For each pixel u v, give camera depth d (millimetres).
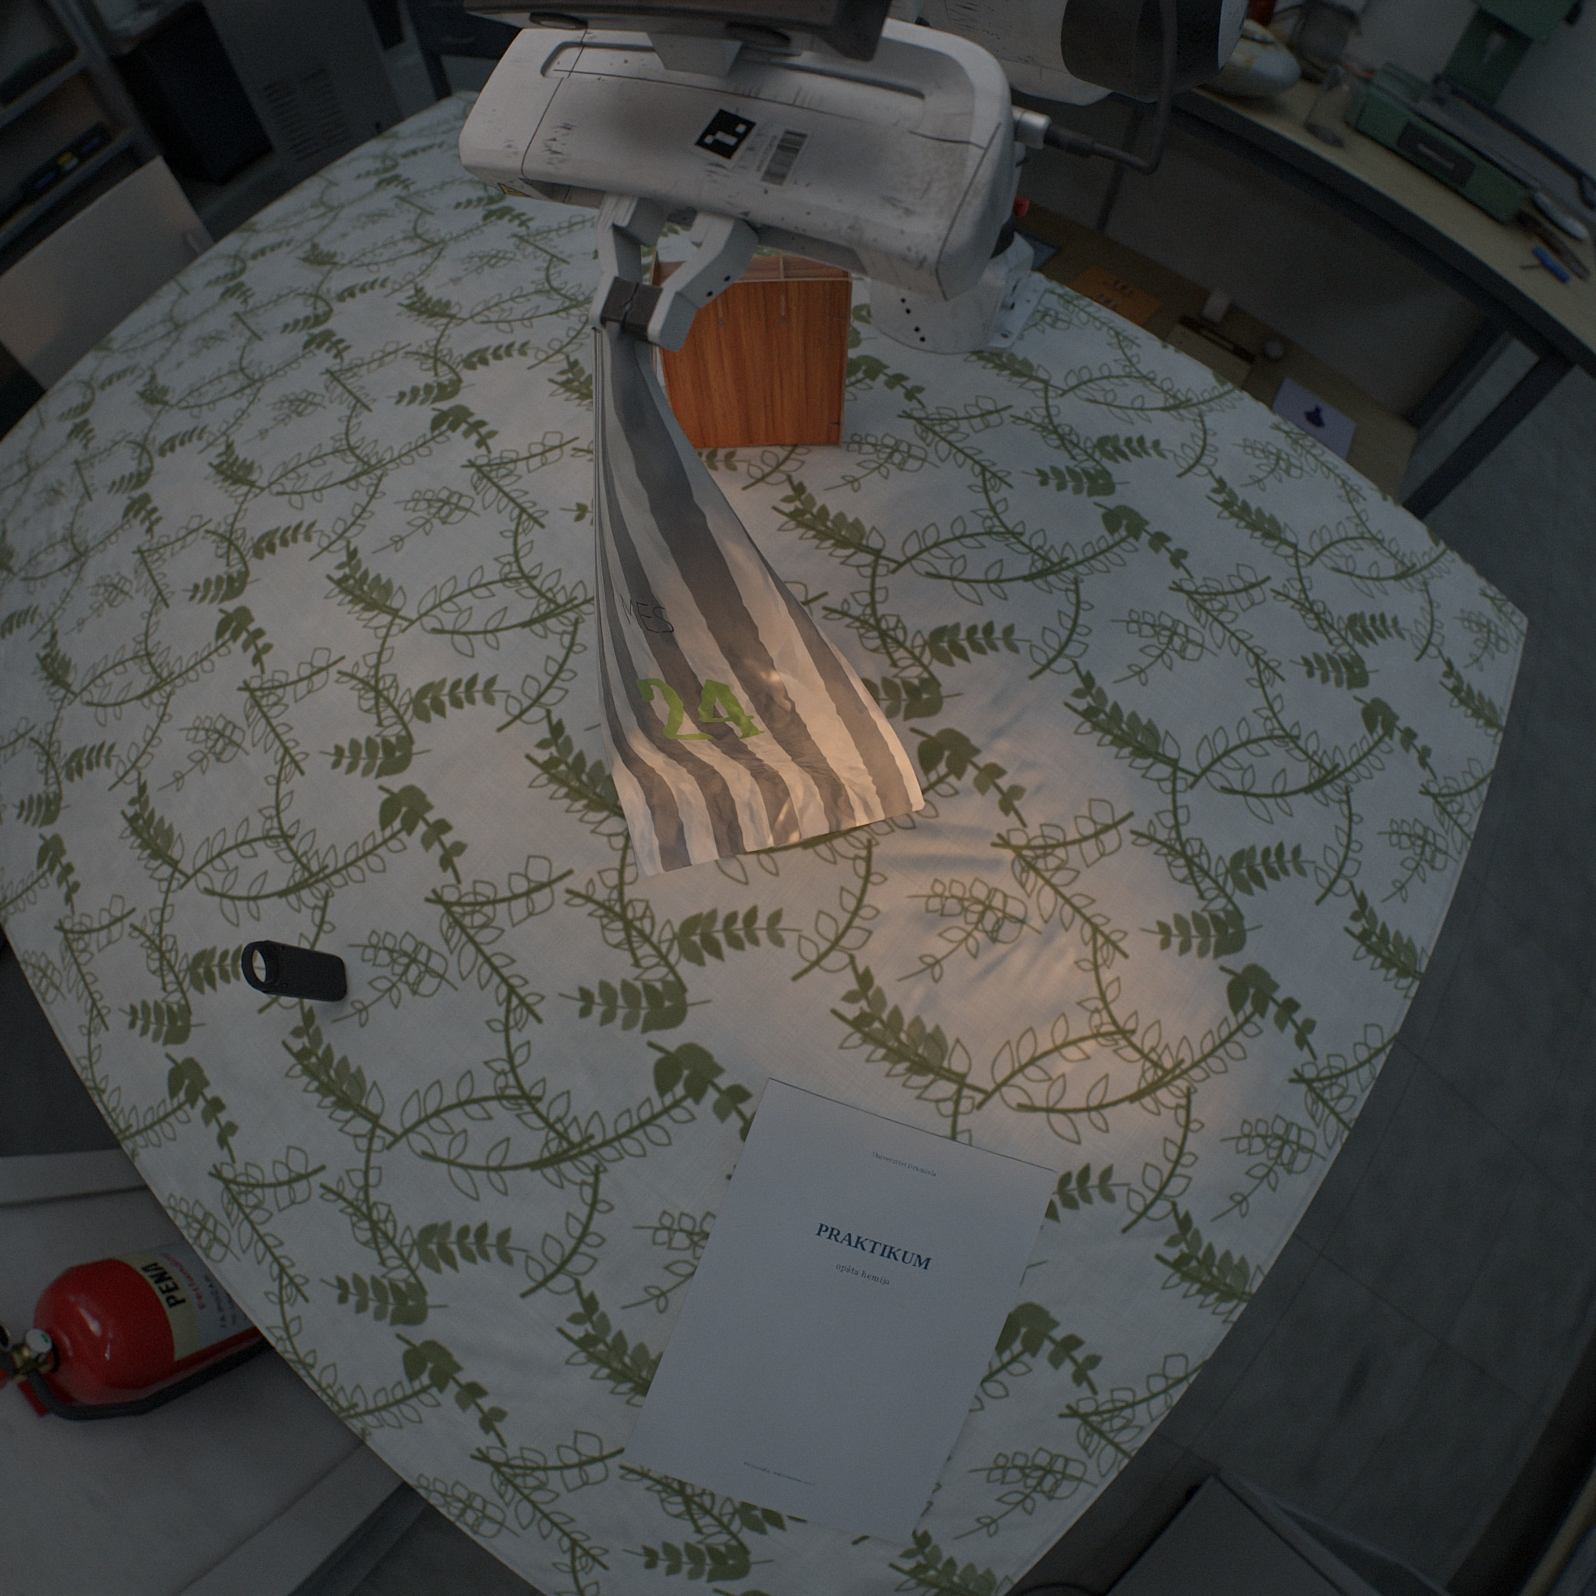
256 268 809
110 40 1462
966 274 190
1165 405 681
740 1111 495
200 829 557
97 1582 297
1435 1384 1001
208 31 1669
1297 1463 983
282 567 634
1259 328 1534
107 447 712
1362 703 580
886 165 173
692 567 305
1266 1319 1083
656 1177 482
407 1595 926
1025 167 1658
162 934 530
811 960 525
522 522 638
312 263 798
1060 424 668
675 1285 460
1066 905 533
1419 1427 974
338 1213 470
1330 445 1403
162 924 533
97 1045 501
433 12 1413
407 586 621
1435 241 734
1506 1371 986
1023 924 530
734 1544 400
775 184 183
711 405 603
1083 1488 406
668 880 542
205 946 528
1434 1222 1110
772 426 631
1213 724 574
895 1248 455
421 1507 793
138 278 917
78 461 710
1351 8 782
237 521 655
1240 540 630
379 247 797
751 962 525
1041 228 1633
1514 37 580
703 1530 403
